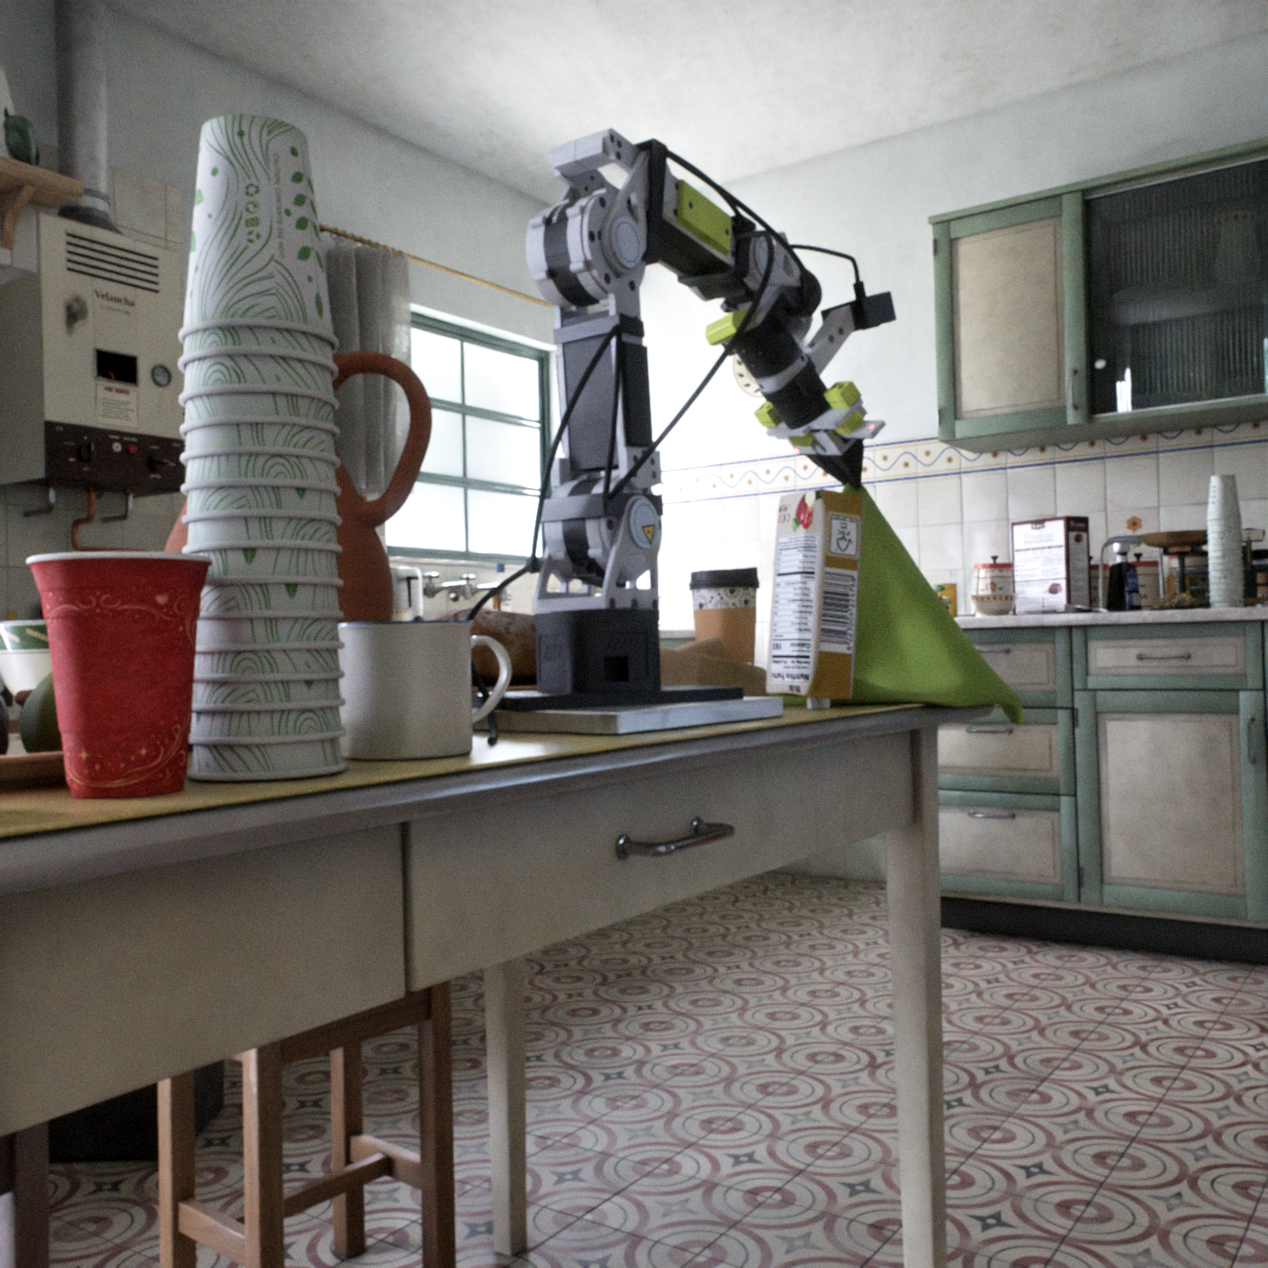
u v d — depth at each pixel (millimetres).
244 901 620
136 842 504
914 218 4118
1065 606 3424
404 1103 2254
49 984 537
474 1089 2316
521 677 1379
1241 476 3554
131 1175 1978
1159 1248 1662
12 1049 523
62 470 2826
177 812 527
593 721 878
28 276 2834
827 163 4299
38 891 534
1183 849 3094
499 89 3741
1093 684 3212
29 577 2992
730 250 1154
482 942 758
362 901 685
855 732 1076
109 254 2943
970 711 1313
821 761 1157
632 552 998
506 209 4504
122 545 3197
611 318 997
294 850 647
